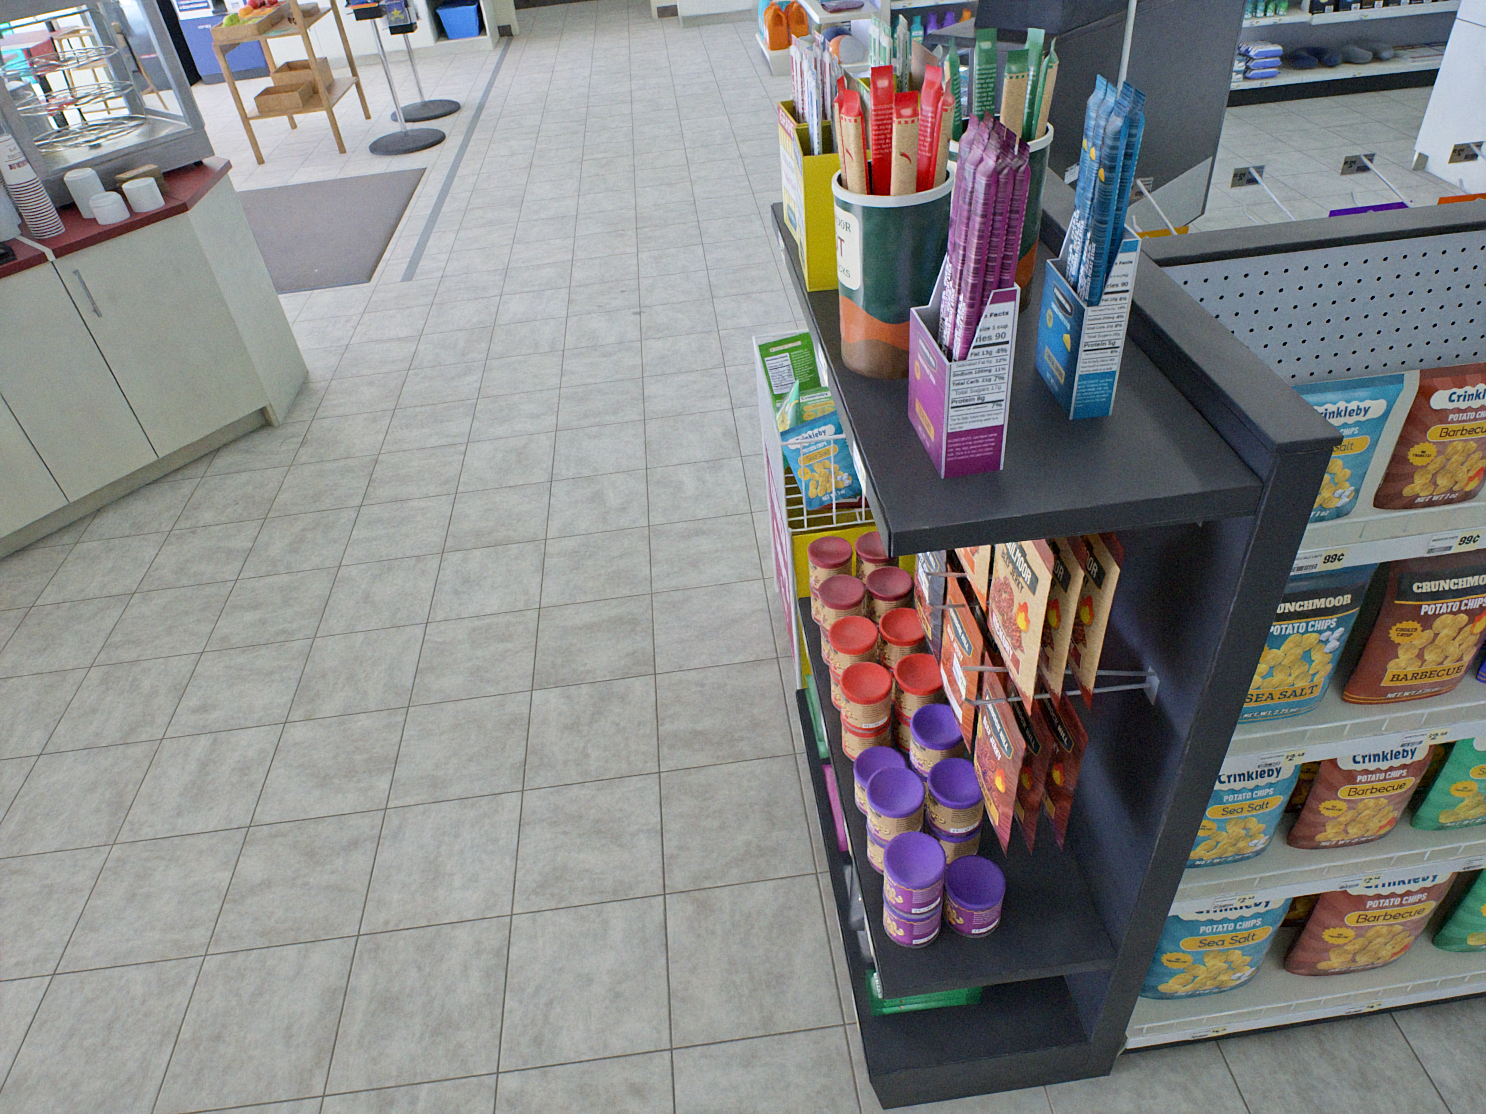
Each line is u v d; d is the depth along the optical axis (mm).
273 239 5313
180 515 3263
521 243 4942
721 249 4649
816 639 1944
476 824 2178
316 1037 1826
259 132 7231
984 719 1215
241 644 2723
